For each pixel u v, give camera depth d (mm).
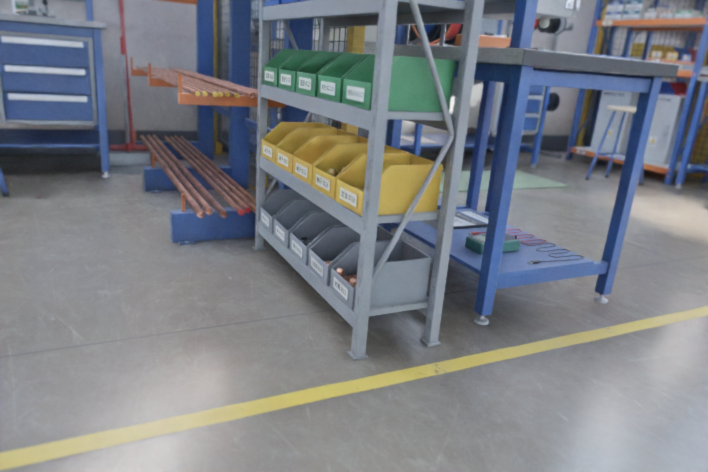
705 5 5923
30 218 2344
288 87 1749
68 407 1174
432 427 1202
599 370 1490
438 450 1132
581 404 1329
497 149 2341
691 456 1175
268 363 1398
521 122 1517
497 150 2341
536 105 4372
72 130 3573
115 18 3556
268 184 3268
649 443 1206
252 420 1179
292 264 1833
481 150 2423
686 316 1878
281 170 1861
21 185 2834
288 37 2139
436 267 1489
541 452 1150
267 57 1964
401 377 1382
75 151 3687
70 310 1588
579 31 5273
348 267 1581
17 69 2773
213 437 1118
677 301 2002
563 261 1816
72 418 1141
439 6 1272
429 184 1435
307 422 1186
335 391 1303
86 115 3002
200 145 3787
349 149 1648
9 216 2348
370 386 1334
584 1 5187
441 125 1419
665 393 1404
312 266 1677
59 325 1501
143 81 3743
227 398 1246
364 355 1459
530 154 5262
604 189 3896
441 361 1472
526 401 1324
